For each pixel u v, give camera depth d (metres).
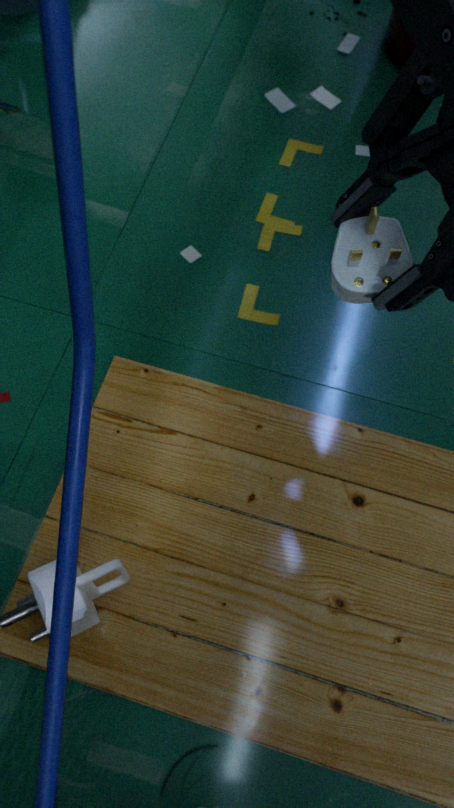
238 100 0.716
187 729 0.455
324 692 0.464
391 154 0.360
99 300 0.603
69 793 0.437
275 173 0.672
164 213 0.647
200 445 0.542
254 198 0.657
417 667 0.472
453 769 0.445
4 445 0.542
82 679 0.466
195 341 0.586
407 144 0.345
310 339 0.589
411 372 0.576
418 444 0.546
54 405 0.557
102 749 0.449
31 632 0.478
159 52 0.748
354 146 0.689
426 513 0.521
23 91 0.718
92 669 0.468
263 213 0.648
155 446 0.541
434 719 0.458
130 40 0.756
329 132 0.697
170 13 0.777
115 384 0.565
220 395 0.562
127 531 0.511
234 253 0.628
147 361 0.577
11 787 0.438
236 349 0.583
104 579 0.495
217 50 0.749
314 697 0.463
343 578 0.498
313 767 0.446
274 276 0.617
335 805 0.437
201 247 0.630
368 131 0.367
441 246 0.343
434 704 0.462
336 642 0.479
